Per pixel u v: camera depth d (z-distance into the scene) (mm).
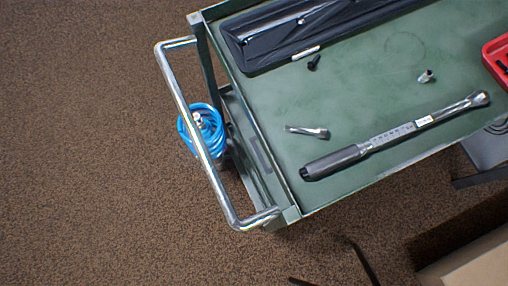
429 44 679
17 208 1386
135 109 1525
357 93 643
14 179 1420
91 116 1510
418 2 683
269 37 651
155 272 1328
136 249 1351
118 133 1490
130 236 1365
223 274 1332
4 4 1668
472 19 698
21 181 1418
